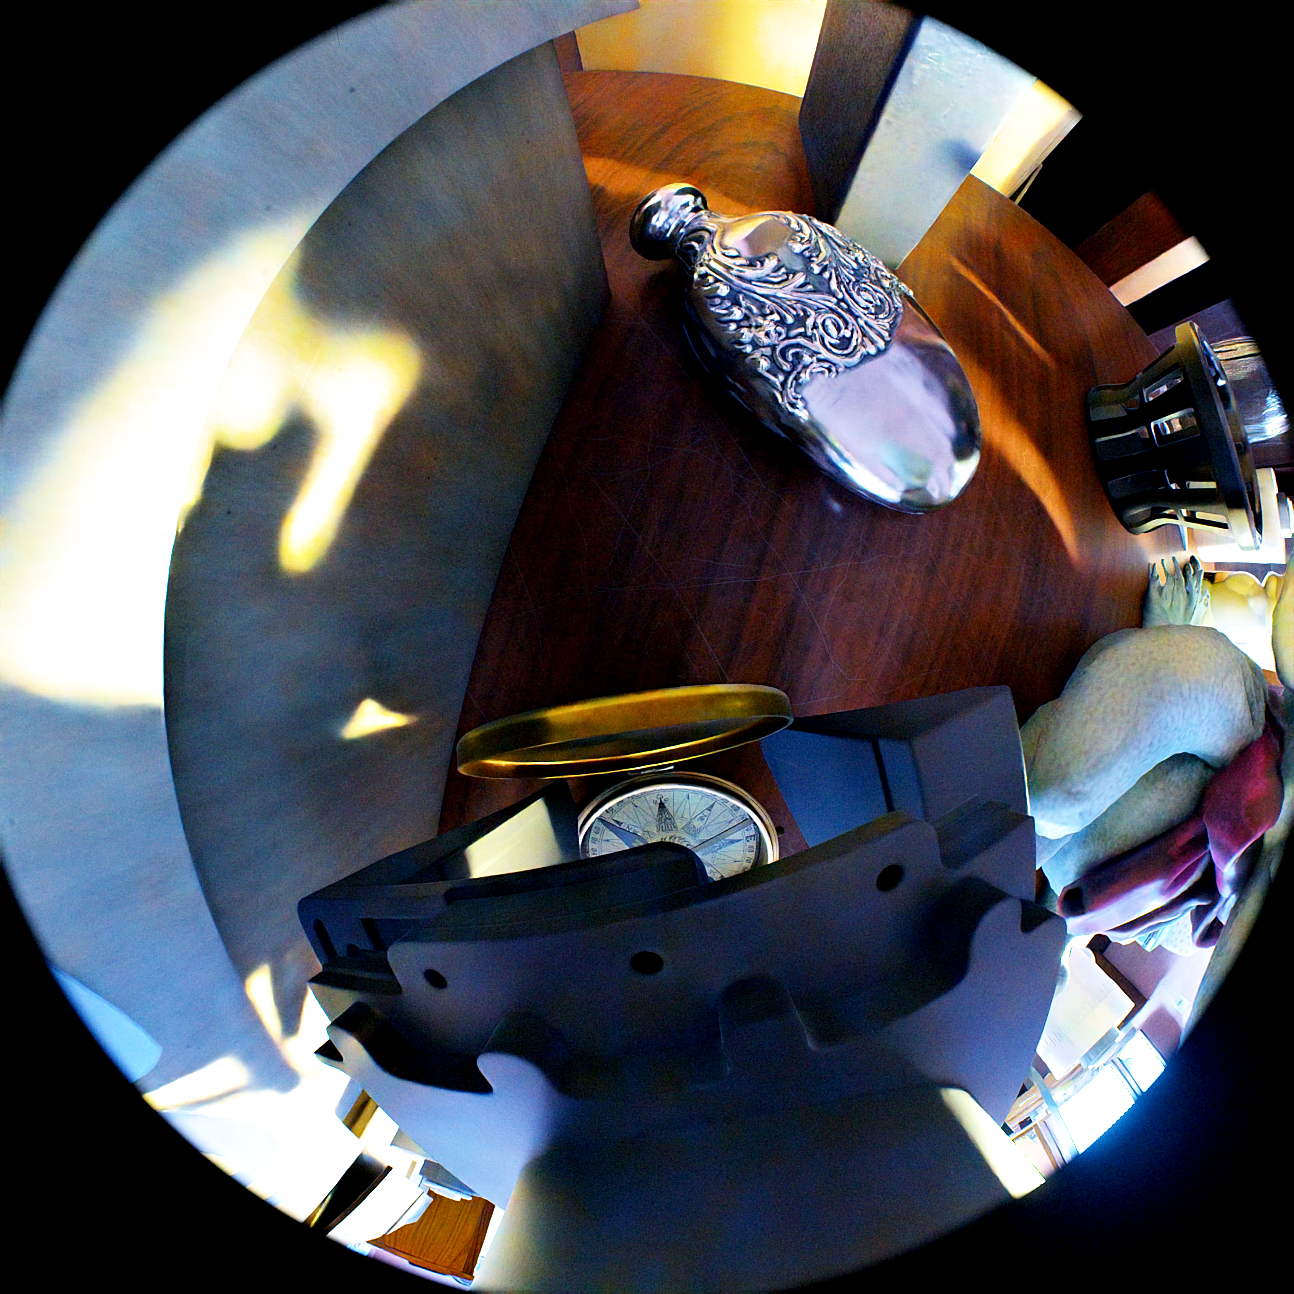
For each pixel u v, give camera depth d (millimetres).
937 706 51
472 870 59
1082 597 113
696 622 124
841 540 119
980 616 118
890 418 91
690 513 121
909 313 84
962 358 108
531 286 70
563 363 105
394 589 73
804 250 78
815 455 101
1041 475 110
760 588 122
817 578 121
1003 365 106
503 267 58
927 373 88
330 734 62
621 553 124
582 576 125
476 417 78
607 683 128
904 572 119
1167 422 89
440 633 99
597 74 92
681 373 117
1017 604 116
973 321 105
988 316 103
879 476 97
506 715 131
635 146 104
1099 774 57
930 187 55
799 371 88
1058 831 66
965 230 96
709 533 122
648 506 122
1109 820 68
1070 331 96
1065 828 63
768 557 121
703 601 124
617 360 118
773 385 91
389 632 75
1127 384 73
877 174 60
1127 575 108
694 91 93
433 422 64
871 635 121
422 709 100
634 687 127
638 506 122
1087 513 108
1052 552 112
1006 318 102
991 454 111
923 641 120
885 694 123
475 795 134
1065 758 67
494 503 103
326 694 59
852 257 78
